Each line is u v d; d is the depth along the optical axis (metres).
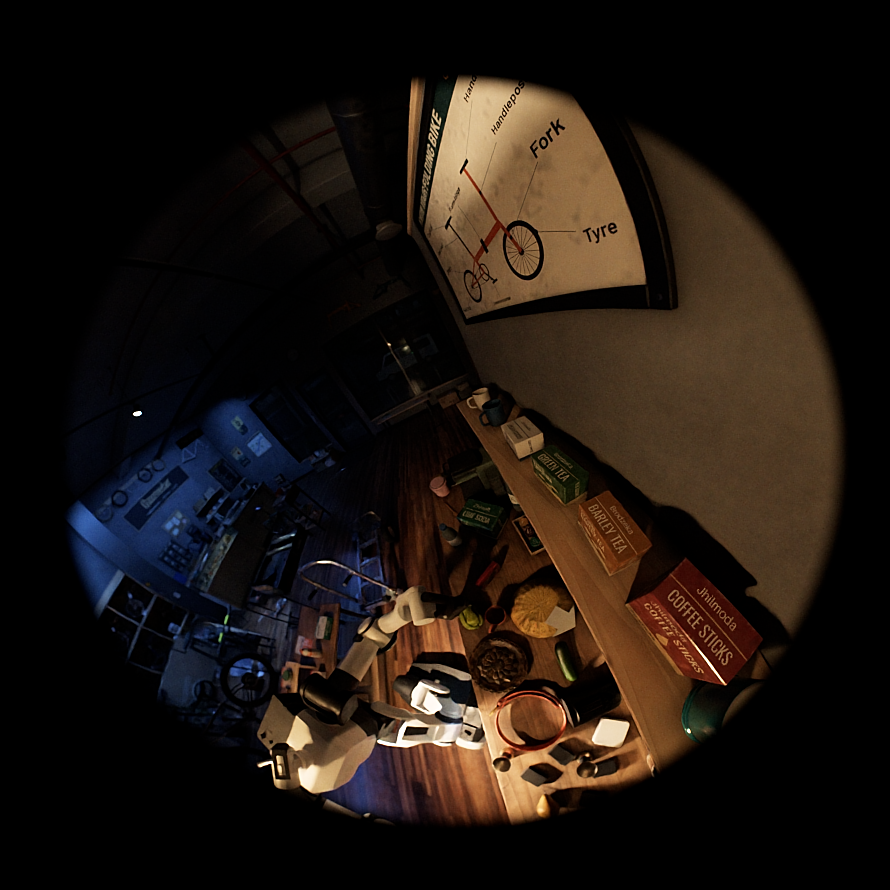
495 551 0.849
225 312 1.671
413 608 0.485
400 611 0.523
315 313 3.279
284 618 1.722
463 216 0.296
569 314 0.277
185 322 0.959
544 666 0.411
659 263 0.089
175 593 1.247
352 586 1.907
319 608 1.148
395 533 2.286
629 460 0.310
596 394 0.329
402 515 2.551
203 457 3.654
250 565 2.706
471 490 1.150
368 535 2.488
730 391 0.094
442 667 0.928
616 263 0.135
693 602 0.102
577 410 0.421
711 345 0.095
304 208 0.767
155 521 1.800
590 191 0.084
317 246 1.747
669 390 0.173
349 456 4.993
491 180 0.158
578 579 0.278
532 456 0.459
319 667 0.749
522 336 0.477
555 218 0.149
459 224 0.334
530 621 0.512
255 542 3.048
